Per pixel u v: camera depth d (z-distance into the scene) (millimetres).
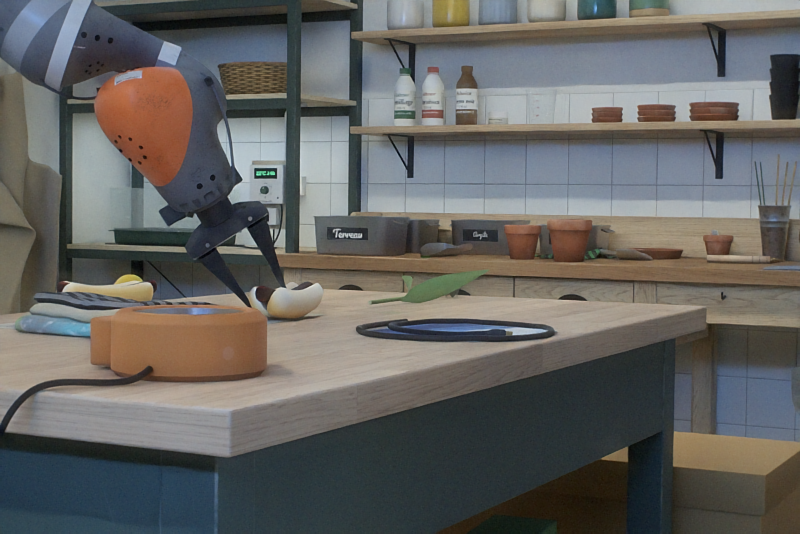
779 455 2598
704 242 4497
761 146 4426
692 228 4514
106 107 1838
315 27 5161
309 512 1355
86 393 1243
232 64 4939
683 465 2487
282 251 4730
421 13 4831
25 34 1845
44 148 5139
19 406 1241
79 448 1285
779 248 4270
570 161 4719
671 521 2387
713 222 4482
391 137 5027
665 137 4568
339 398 1314
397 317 2089
